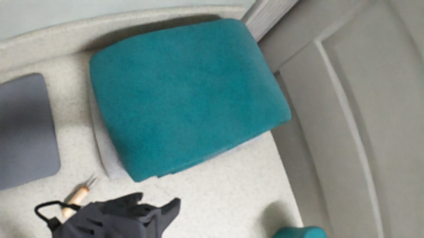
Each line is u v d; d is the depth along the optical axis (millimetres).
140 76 382
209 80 429
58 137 415
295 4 617
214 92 426
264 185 552
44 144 386
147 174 355
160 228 221
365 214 544
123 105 371
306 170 729
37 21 349
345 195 601
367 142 528
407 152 429
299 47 649
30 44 369
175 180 482
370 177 532
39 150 378
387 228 488
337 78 576
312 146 685
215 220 486
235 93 433
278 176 572
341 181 609
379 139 493
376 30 441
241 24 491
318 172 680
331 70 582
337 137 601
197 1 507
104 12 424
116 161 397
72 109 441
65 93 443
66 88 446
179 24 536
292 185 797
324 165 656
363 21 465
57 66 449
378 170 505
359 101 526
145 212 201
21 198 348
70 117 435
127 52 386
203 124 401
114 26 450
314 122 662
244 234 499
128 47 389
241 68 444
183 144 377
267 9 596
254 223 515
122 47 387
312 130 675
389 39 419
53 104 427
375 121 496
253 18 617
